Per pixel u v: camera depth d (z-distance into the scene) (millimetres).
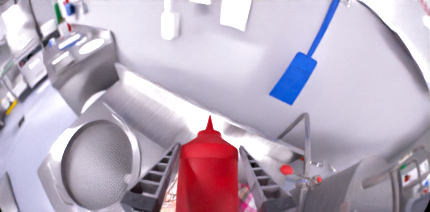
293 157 399
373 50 252
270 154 445
